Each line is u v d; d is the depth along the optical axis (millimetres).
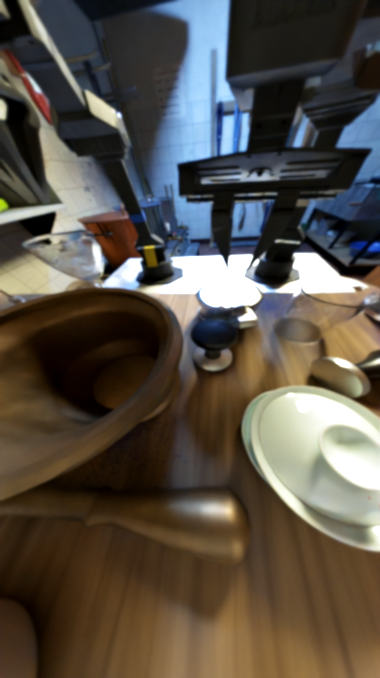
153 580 97
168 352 75
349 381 141
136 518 100
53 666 82
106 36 1327
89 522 101
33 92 587
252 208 2339
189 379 191
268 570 97
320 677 76
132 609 91
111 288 125
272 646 81
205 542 88
